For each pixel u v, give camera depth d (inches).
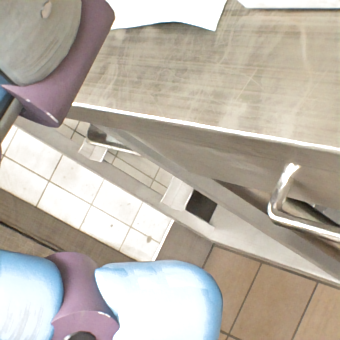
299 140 21.04
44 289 5.97
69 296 6.09
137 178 65.59
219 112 23.79
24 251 60.98
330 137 20.34
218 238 62.86
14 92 4.45
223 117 23.57
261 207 38.23
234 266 67.74
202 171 32.88
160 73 26.80
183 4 26.30
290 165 25.37
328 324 58.79
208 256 70.39
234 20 25.25
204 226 63.01
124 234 65.64
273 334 61.84
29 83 4.44
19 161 59.77
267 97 22.62
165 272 6.48
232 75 24.13
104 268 6.46
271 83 22.77
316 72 21.71
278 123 21.86
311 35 22.49
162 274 6.45
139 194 59.33
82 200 63.10
